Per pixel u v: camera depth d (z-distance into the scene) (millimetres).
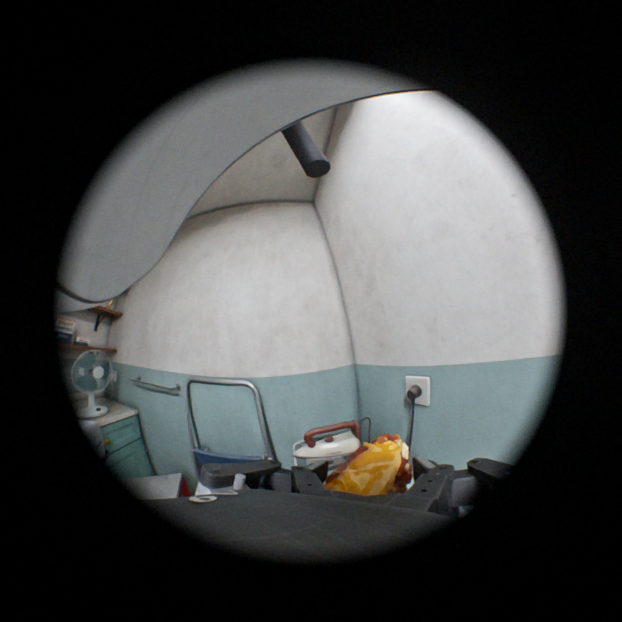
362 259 482
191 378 424
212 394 443
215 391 453
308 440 314
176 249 628
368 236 412
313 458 273
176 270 585
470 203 72
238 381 480
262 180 689
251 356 546
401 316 321
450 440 98
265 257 712
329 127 316
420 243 216
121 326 351
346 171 397
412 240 237
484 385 79
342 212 552
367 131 169
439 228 154
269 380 526
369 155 232
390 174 207
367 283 475
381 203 294
